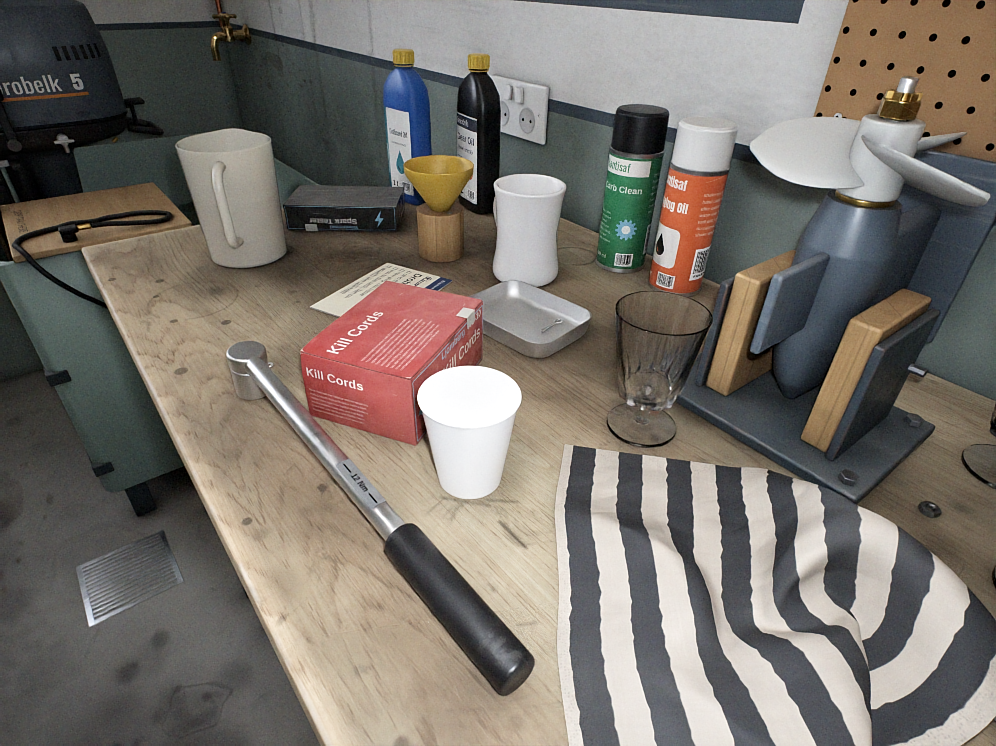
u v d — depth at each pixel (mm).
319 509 440
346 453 491
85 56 1294
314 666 342
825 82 591
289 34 1596
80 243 1176
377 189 941
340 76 1445
